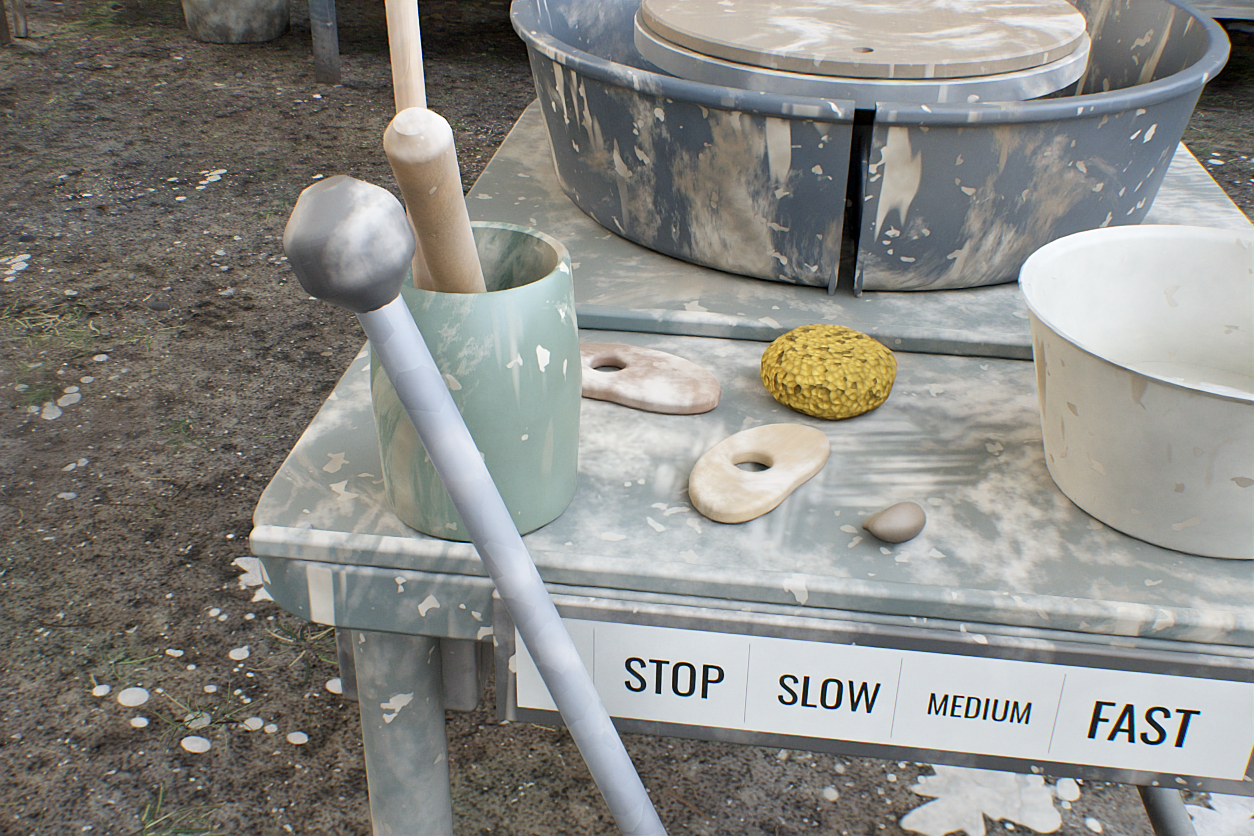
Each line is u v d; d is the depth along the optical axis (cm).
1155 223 93.1
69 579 127.1
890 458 65.3
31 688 113.8
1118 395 55.4
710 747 109.1
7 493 139.6
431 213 49.6
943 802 104.2
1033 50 83.3
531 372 55.1
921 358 74.7
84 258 192.8
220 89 266.5
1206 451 54.4
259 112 253.9
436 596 57.0
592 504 61.4
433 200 49.1
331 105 258.5
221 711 111.8
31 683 114.4
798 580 54.6
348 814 102.2
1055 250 64.7
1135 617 53.1
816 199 77.7
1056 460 61.9
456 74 278.6
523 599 51.1
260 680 115.2
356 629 58.6
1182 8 94.9
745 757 108.1
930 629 54.3
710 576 54.9
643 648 56.0
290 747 108.3
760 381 72.0
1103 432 57.3
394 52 51.1
